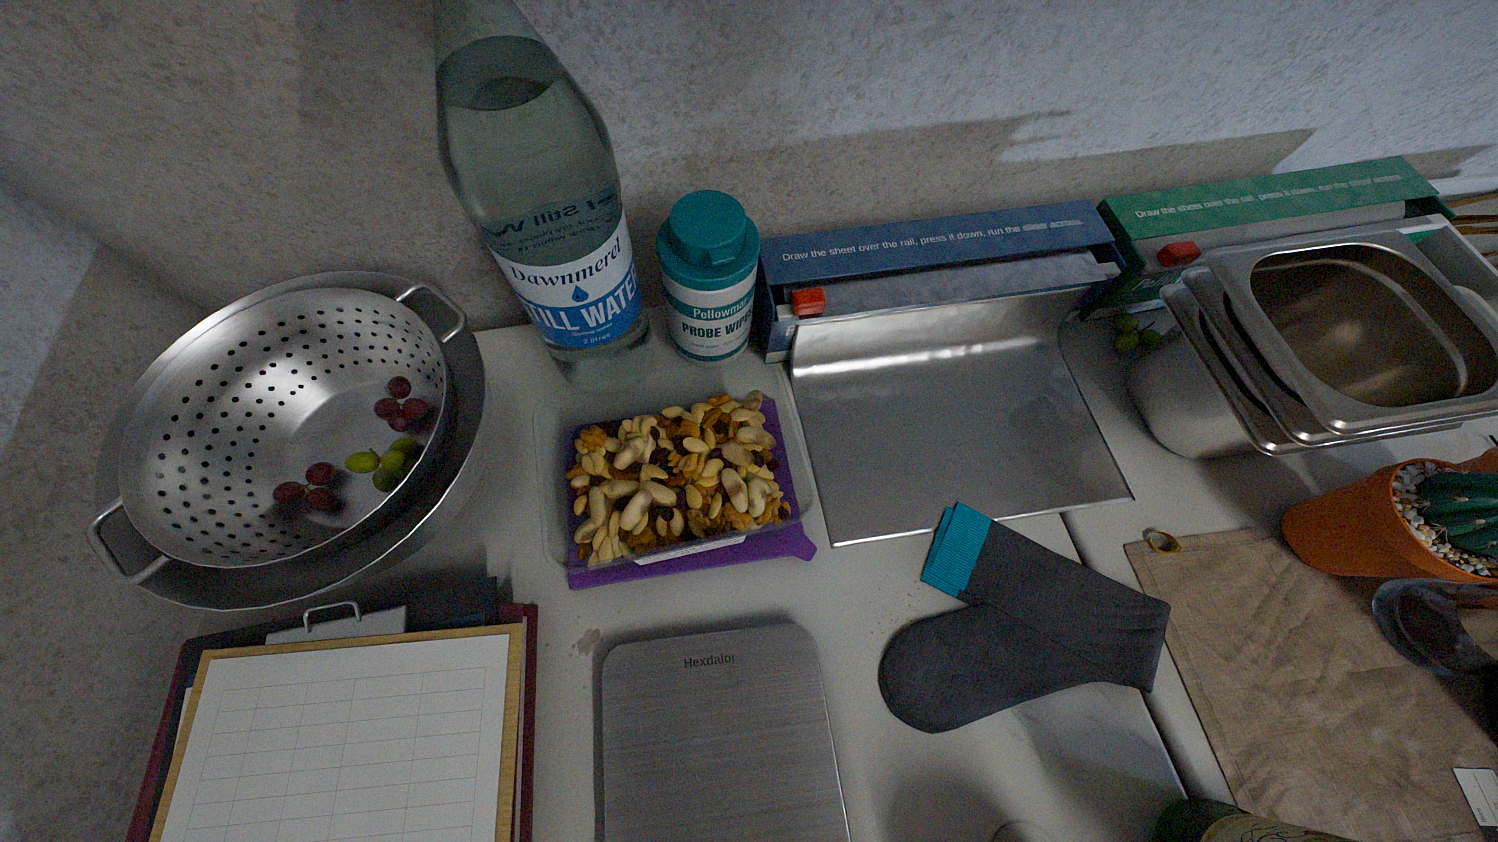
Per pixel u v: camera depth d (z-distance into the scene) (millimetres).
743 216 366
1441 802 353
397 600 368
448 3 303
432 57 327
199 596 313
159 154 354
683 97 379
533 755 361
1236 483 449
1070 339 510
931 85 404
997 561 415
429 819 308
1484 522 320
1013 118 447
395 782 315
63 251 381
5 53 289
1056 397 483
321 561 387
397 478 399
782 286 444
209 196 388
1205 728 370
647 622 399
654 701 361
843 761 362
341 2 294
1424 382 372
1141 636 383
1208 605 406
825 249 443
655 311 522
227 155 362
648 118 390
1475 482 330
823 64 374
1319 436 337
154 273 443
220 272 454
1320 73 458
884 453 459
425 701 332
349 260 466
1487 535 322
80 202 375
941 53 382
